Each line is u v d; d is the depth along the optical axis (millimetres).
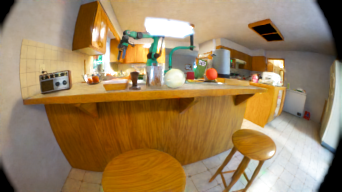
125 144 755
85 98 385
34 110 355
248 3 884
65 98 354
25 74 241
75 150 652
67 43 766
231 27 2058
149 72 499
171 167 355
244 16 1339
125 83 465
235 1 988
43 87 380
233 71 3820
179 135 852
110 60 2683
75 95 369
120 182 262
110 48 2593
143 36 688
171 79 503
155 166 362
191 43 783
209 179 750
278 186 294
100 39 1220
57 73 452
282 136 1007
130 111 705
